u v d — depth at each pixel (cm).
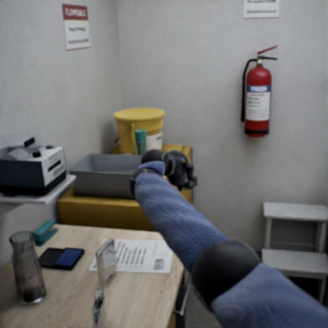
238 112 238.9
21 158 112.5
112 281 119.2
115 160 182.4
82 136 191.8
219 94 237.6
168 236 72.9
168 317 103.5
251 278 52.2
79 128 187.9
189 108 244.8
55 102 163.0
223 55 229.0
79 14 181.3
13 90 132.9
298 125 233.5
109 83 226.0
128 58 242.2
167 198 80.5
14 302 111.1
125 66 244.4
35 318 104.5
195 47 231.0
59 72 165.2
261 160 246.2
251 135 224.0
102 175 160.5
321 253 236.6
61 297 112.7
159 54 237.1
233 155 249.2
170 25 229.7
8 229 133.6
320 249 236.5
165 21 229.5
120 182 160.0
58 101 165.6
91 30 196.6
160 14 228.7
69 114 176.6
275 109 233.3
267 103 218.8
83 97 190.9
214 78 234.9
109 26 221.7
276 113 234.0
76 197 166.1
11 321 103.6
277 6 213.1
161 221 76.1
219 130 245.5
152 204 81.8
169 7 226.2
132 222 159.0
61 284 118.6
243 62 227.9
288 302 41.1
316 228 253.9
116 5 231.6
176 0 224.0
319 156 237.2
